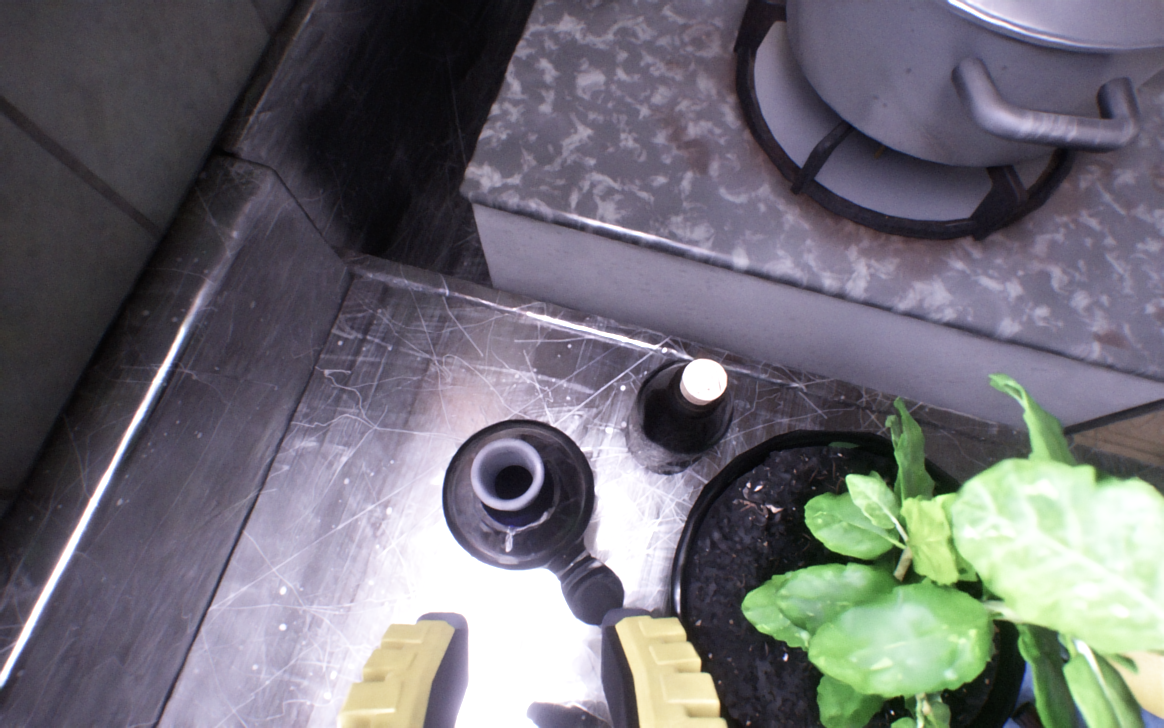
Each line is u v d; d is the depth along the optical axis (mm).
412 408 314
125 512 217
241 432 272
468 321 329
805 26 309
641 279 394
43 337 197
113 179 206
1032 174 361
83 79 187
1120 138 233
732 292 379
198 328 227
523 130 360
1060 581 91
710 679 138
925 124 291
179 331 223
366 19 313
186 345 224
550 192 348
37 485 205
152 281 228
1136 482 86
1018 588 95
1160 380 336
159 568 243
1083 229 355
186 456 240
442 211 492
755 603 184
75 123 188
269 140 265
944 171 362
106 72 194
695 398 218
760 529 195
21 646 191
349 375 318
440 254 515
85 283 206
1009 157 304
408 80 375
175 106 223
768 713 191
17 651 191
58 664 205
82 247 202
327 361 320
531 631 285
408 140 397
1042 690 117
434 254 501
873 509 153
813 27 303
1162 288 346
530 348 326
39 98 176
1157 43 233
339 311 329
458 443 310
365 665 140
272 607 284
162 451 226
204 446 249
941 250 347
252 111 252
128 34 197
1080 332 336
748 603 185
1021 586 94
